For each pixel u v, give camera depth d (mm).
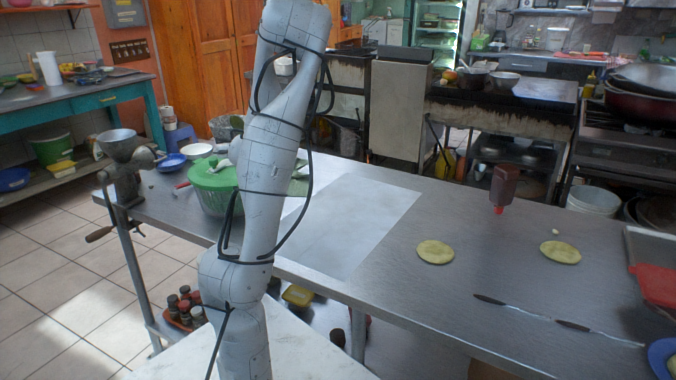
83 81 3077
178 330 1778
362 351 1145
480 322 939
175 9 3876
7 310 2180
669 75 2512
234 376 717
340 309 1890
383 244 1210
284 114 619
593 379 808
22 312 2167
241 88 4658
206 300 672
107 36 3759
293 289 1919
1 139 3219
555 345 881
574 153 2261
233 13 4286
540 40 4509
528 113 2668
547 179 3218
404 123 3216
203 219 1333
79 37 3550
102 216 3026
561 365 836
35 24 3244
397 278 1075
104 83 3165
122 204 1392
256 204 619
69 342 1990
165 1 3898
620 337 893
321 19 617
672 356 839
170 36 4057
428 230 1277
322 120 4112
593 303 995
